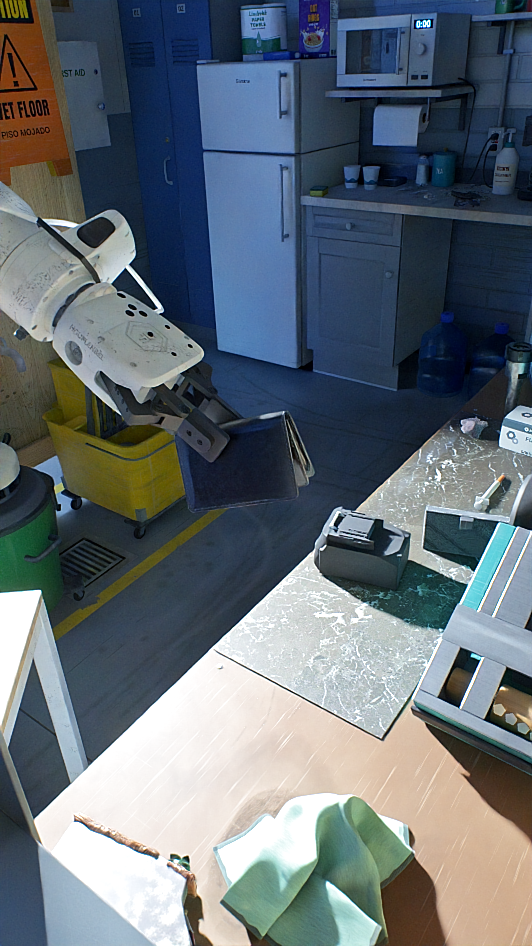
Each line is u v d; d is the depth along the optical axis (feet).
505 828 1.966
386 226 9.937
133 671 6.313
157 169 12.480
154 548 7.896
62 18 10.757
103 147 12.063
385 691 2.396
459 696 2.154
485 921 1.759
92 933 0.800
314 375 12.000
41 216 7.647
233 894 1.757
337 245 10.532
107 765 2.187
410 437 9.954
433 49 9.109
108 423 8.004
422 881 1.849
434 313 11.720
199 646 6.553
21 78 6.713
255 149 10.479
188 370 2.017
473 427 3.913
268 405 11.031
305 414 10.709
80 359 1.918
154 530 8.199
